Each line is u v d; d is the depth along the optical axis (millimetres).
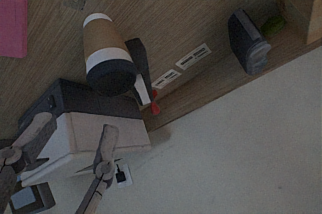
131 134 416
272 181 407
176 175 561
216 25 335
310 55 385
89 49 205
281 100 410
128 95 492
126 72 200
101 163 107
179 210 544
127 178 682
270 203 405
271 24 335
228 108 481
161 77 455
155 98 576
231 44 394
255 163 431
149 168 631
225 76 461
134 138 418
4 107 362
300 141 382
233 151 464
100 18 224
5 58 254
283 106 406
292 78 401
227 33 370
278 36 396
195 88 511
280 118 408
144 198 633
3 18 196
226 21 333
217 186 481
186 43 357
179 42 347
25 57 264
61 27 237
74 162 289
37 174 325
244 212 436
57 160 298
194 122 539
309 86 381
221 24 337
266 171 415
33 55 265
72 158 270
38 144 113
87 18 231
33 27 225
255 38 286
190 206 524
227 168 469
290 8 272
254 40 290
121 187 698
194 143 533
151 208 610
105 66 190
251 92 450
